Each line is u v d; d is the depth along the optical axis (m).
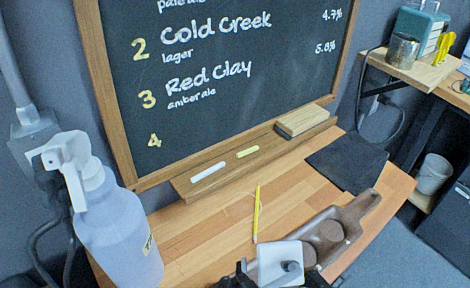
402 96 1.178
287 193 0.547
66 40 0.252
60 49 0.252
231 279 0.297
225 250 0.444
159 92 0.359
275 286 0.160
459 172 1.207
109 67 0.287
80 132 0.214
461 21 1.225
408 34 0.640
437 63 0.672
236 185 0.558
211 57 0.381
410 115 1.543
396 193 0.553
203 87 0.403
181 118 0.410
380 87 0.733
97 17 0.247
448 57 0.746
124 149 0.363
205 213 0.501
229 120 0.482
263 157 0.493
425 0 0.591
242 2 0.358
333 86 0.645
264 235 0.470
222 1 0.338
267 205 0.522
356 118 0.729
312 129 0.566
